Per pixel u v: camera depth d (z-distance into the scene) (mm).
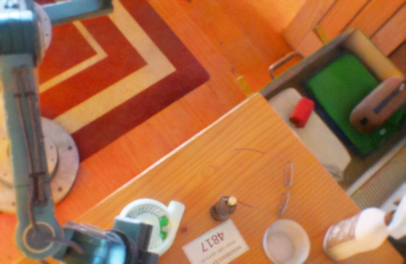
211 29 2396
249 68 2361
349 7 2075
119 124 2076
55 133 1943
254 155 1190
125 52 2221
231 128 1204
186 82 2238
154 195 1090
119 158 2023
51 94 2054
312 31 2308
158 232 945
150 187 1095
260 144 1206
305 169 1210
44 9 1170
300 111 1579
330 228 1154
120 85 2149
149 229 772
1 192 1805
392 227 917
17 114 630
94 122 2052
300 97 1675
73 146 1941
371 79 1786
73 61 2139
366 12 2022
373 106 1586
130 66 2199
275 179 1179
